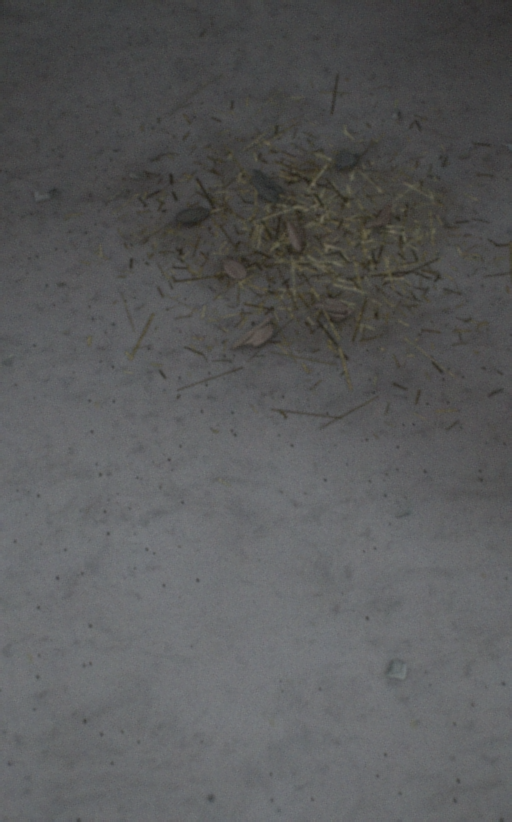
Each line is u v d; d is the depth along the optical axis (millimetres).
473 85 1170
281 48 1205
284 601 843
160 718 793
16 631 830
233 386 955
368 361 969
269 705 798
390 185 1089
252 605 841
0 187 1090
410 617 835
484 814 754
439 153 1113
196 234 1053
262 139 1125
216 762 775
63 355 974
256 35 1218
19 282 1021
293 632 829
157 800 761
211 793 763
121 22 1232
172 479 903
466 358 970
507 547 867
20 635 828
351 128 1134
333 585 850
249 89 1168
